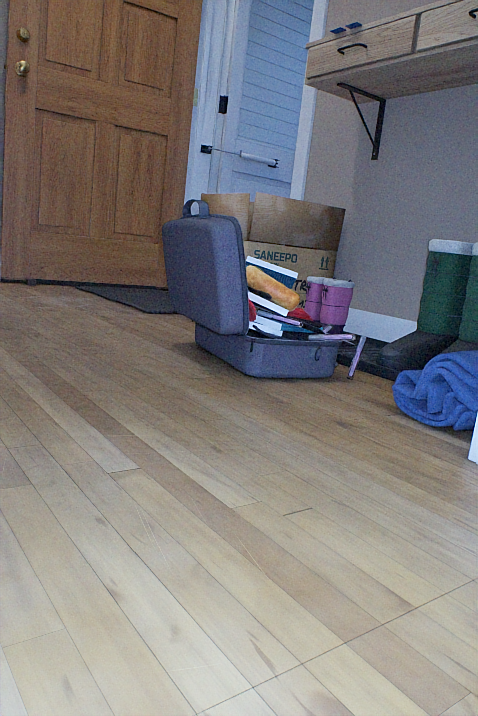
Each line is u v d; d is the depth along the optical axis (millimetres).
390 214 1873
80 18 2481
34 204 2572
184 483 663
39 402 901
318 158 2141
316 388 1210
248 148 3116
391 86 1723
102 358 1264
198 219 1224
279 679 374
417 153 1777
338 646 413
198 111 2912
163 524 562
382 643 421
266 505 630
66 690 344
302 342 1243
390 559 543
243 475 706
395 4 1824
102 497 604
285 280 1327
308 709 351
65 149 2580
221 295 1152
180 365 1283
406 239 1823
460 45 1353
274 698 357
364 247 1970
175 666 374
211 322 1227
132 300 2291
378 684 379
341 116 2037
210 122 2976
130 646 388
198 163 2978
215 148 3030
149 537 535
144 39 2645
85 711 330
